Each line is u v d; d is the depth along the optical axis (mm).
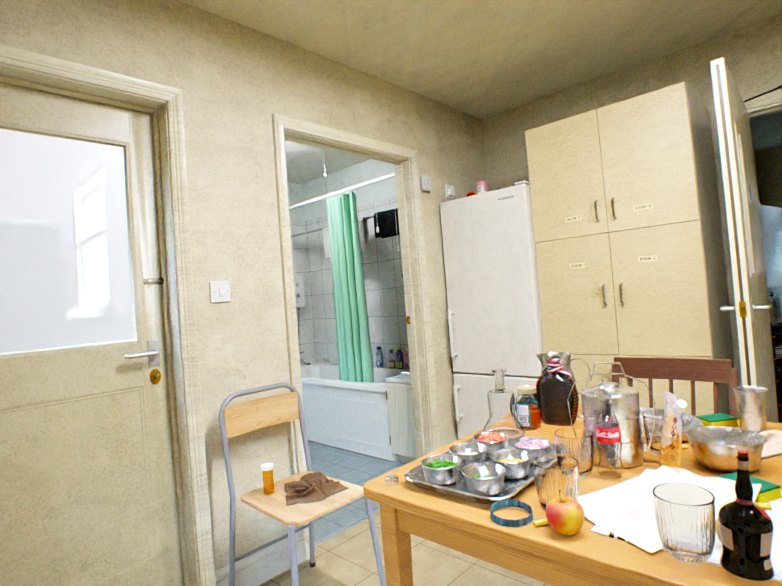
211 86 1979
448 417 2972
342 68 2536
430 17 2166
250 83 2118
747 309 1737
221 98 2009
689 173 2107
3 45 1449
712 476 944
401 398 3233
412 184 2876
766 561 603
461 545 916
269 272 2120
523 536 781
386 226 3861
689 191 2110
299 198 5025
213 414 1882
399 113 2849
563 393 1378
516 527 812
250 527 1956
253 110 2119
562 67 2760
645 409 1399
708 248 2183
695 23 2352
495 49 2501
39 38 1539
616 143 2319
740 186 1808
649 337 2246
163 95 1817
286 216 2189
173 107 1840
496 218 2742
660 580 636
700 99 2564
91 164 1741
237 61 2077
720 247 2436
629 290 2302
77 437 1633
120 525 1706
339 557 2120
